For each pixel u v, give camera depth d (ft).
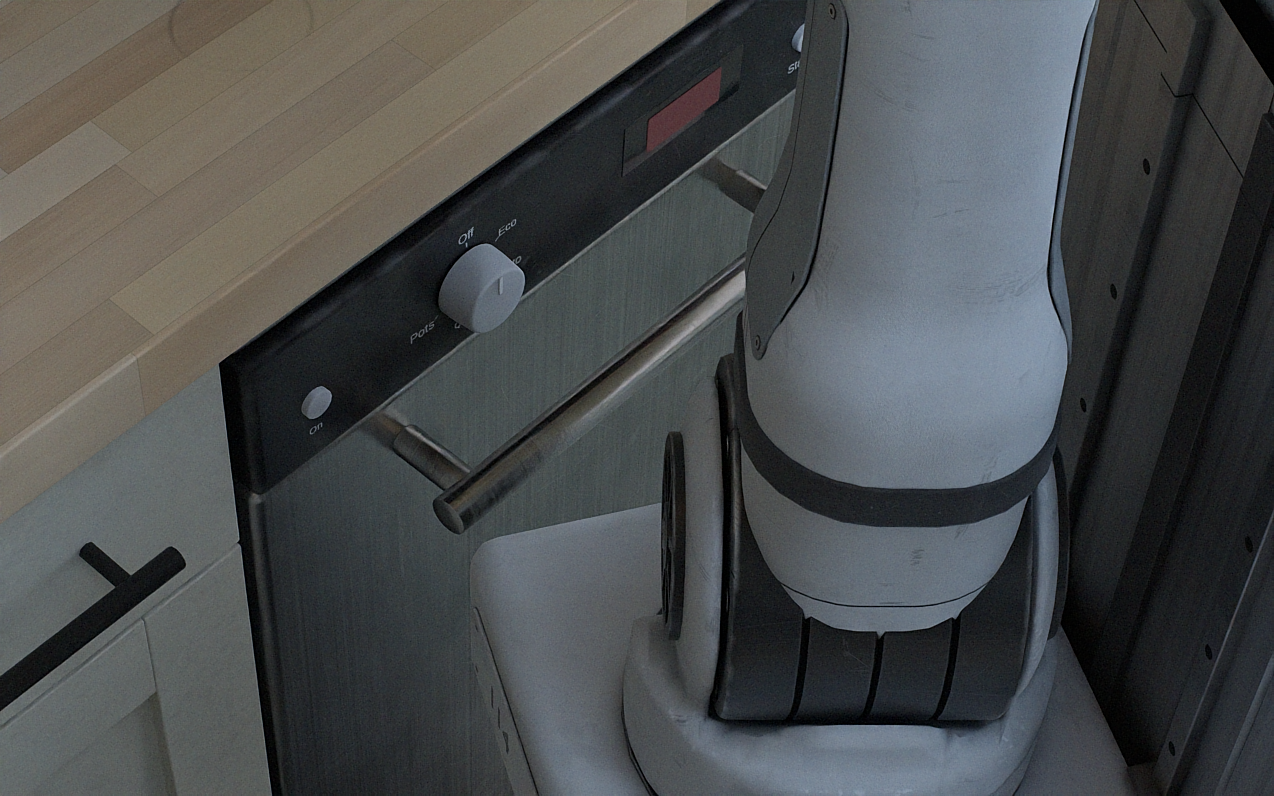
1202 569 2.903
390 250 4.093
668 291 4.901
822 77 2.301
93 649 4.082
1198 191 2.726
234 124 3.914
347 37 4.041
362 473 4.405
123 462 3.857
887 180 2.305
